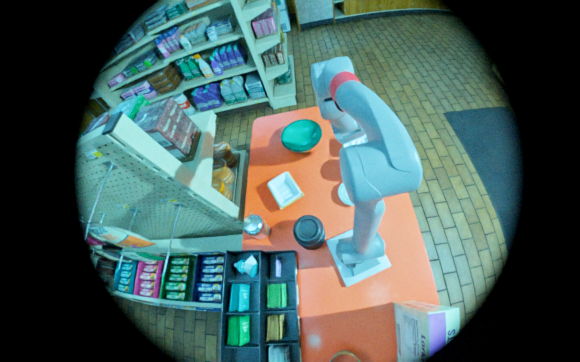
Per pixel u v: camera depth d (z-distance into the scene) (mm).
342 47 2742
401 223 614
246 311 520
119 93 2141
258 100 2232
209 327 1297
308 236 576
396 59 2383
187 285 829
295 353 488
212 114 728
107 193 556
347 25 3087
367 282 551
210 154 685
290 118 949
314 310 541
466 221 1316
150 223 826
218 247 955
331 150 808
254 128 964
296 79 2539
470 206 1359
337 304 537
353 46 2706
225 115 2433
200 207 680
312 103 2245
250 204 756
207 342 1244
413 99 1990
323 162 786
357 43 2732
